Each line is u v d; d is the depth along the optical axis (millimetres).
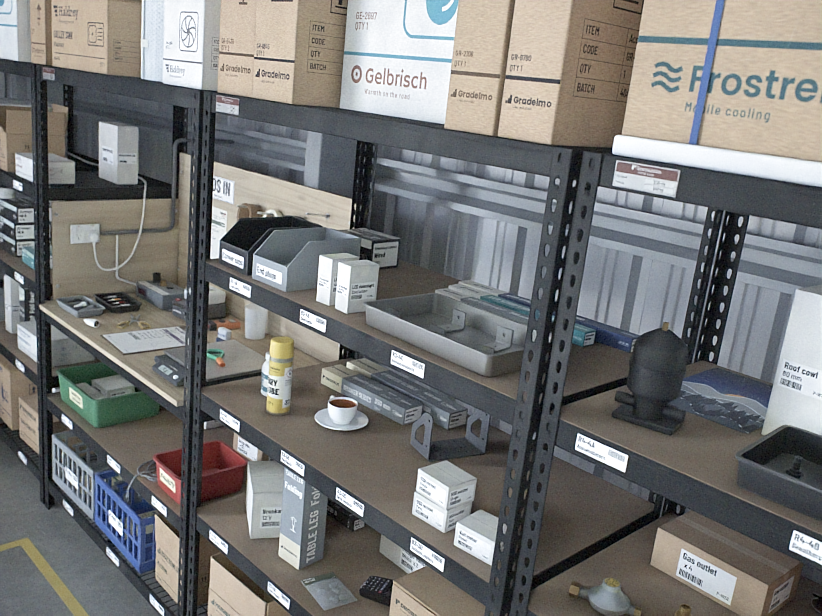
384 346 1731
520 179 2540
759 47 1121
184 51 2264
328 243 2085
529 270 2555
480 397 1544
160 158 4243
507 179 2578
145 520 2800
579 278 1346
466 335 1822
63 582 2985
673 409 1406
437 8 1704
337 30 1936
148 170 4357
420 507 1787
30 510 3421
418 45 1757
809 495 1146
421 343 1698
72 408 3212
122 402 3105
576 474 2087
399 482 1945
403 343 1728
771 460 1326
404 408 2261
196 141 2199
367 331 1783
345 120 1739
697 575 1628
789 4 1086
